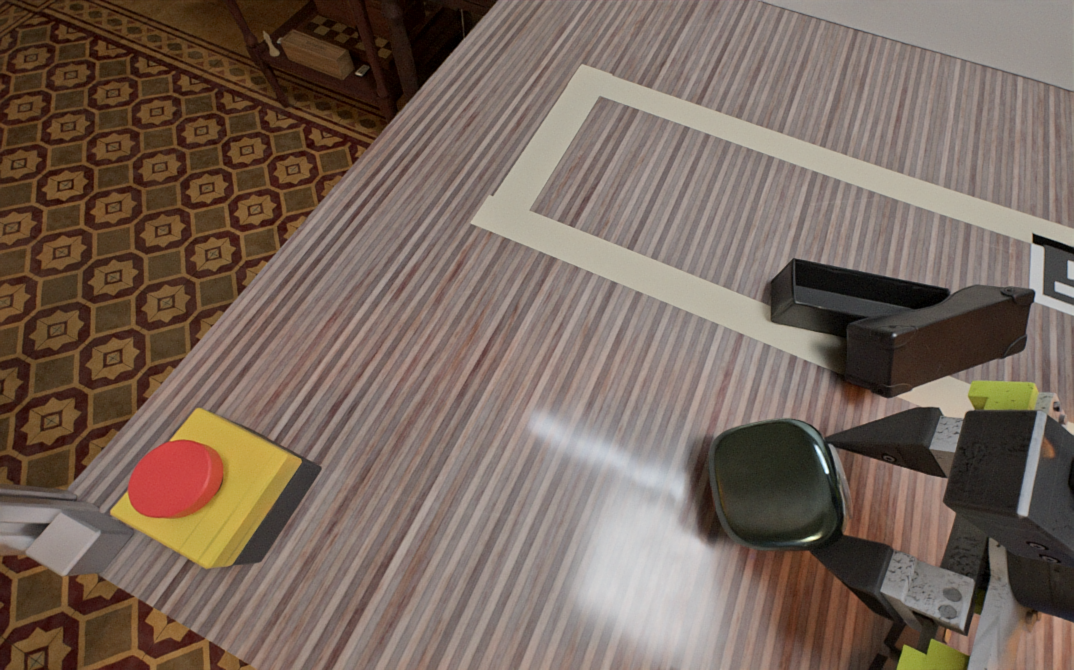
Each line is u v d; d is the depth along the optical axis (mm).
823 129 470
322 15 1504
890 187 440
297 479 283
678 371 351
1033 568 187
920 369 317
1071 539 151
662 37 522
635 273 386
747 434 281
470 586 285
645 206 417
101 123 1562
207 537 241
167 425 317
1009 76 517
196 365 336
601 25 526
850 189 437
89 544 262
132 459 307
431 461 315
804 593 291
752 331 368
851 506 315
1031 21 478
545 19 526
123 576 279
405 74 1170
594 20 529
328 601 278
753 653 276
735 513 274
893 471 326
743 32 532
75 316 1265
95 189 1447
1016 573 191
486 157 433
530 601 283
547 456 320
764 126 468
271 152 1545
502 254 388
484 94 470
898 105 490
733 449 285
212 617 272
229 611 273
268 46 1467
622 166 436
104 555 274
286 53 1427
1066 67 495
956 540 213
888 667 269
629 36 520
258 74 1699
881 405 347
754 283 388
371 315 359
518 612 280
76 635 966
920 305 374
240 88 1665
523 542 297
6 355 1210
